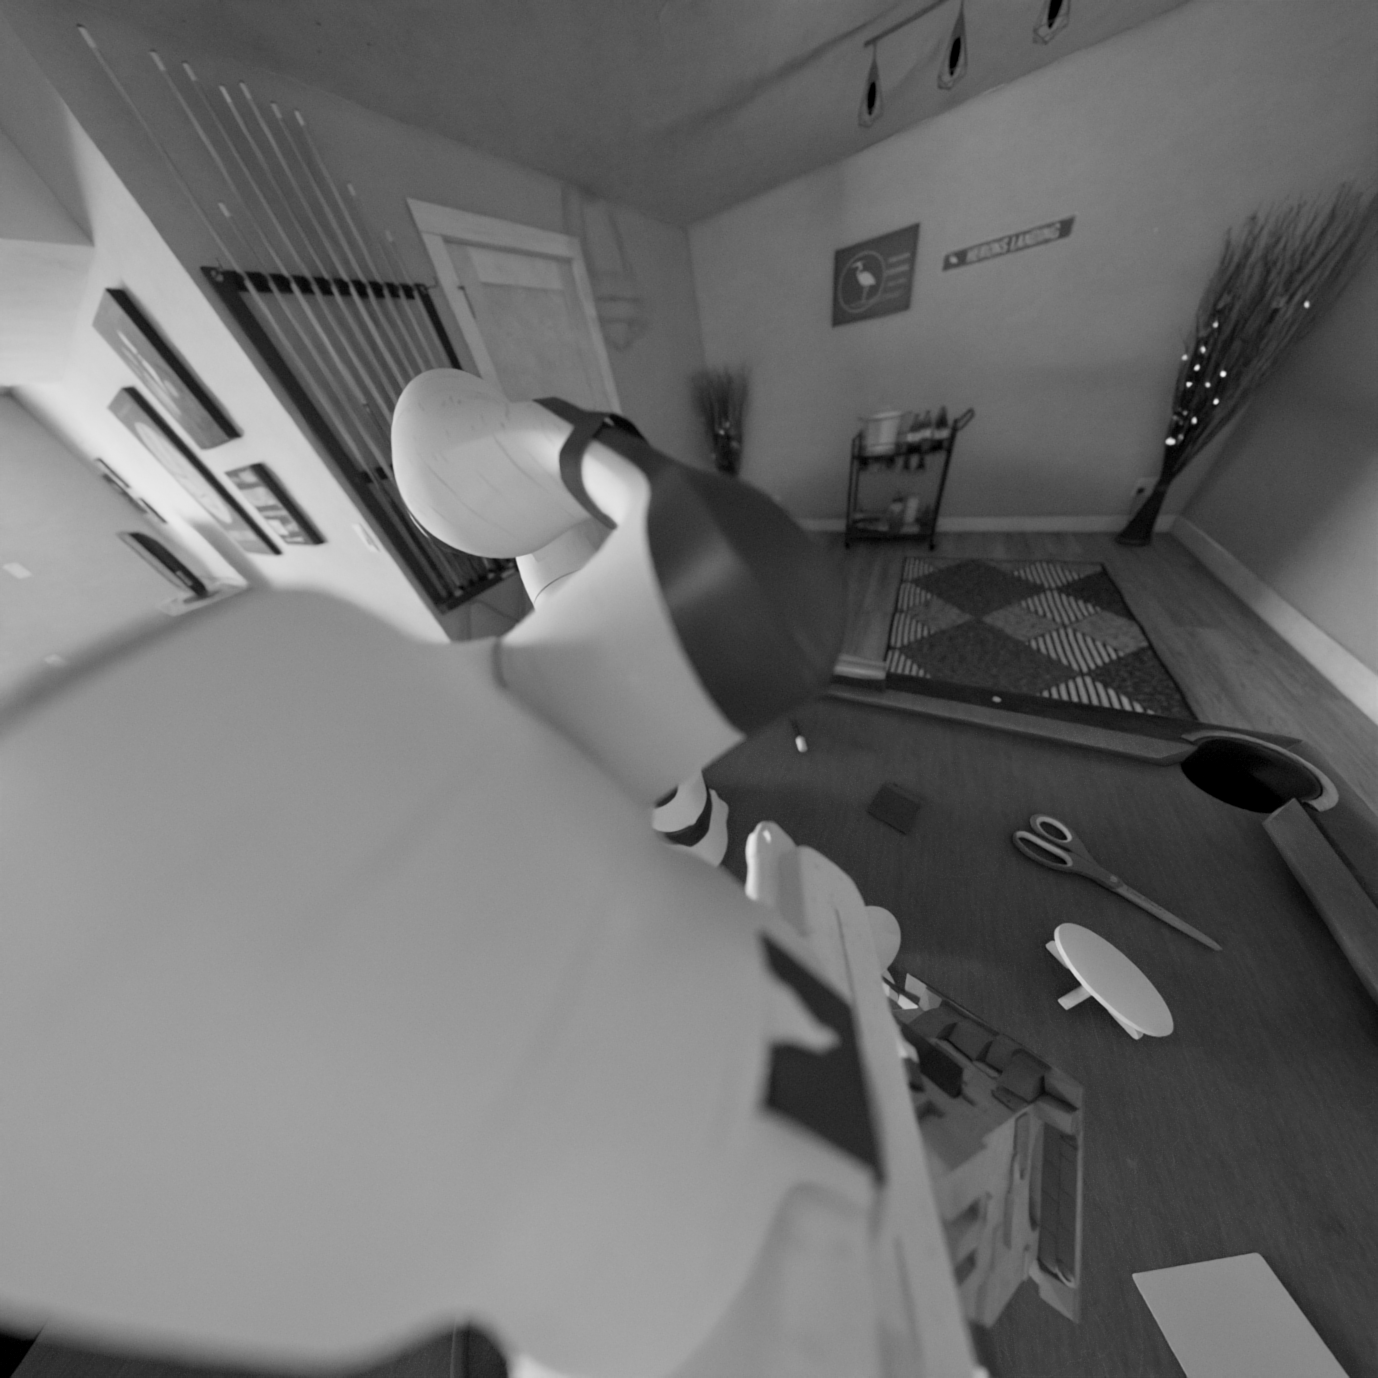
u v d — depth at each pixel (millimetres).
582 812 71
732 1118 66
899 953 492
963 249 2218
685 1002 70
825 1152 76
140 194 917
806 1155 73
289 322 1158
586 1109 53
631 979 62
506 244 1658
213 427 1422
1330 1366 269
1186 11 1577
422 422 234
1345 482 1548
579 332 2085
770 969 88
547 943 55
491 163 1573
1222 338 1818
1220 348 1882
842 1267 68
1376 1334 275
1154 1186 335
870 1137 84
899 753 727
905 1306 101
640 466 153
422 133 1363
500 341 1721
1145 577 2181
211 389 1324
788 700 118
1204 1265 304
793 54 1393
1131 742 623
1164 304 2019
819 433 3138
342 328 1261
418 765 54
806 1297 62
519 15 1050
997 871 545
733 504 106
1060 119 1844
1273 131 1638
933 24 1396
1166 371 2146
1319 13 1473
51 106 851
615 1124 57
